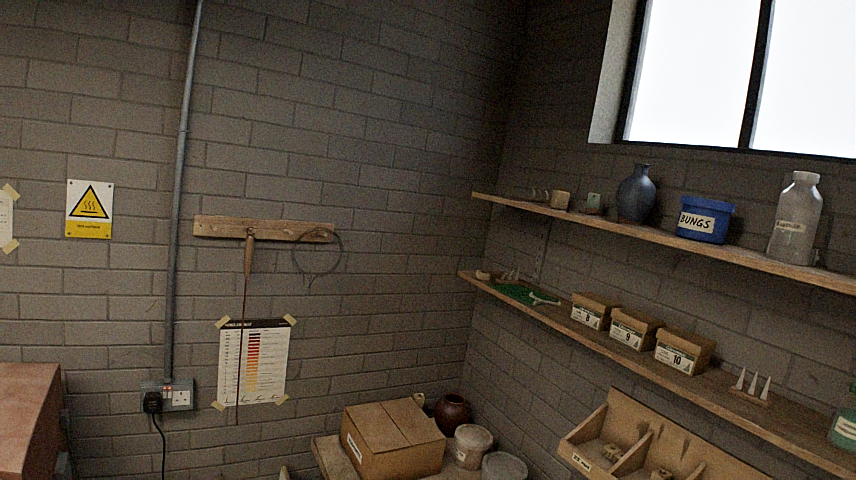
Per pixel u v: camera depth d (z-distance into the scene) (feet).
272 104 4.016
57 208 3.288
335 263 4.652
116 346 3.715
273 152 4.109
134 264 3.681
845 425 1.986
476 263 5.632
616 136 4.523
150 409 3.739
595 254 4.183
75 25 3.089
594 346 3.259
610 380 3.927
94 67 3.231
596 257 4.171
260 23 3.813
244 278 4.204
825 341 2.518
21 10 2.841
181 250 3.864
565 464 4.270
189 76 3.542
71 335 3.502
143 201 3.627
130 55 3.349
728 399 2.542
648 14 4.310
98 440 3.750
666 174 3.609
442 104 4.916
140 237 3.667
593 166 4.273
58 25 3.023
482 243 5.615
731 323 3.065
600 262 4.127
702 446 3.098
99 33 3.195
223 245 4.046
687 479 2.992
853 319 2.387
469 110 5.112
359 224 4.701
